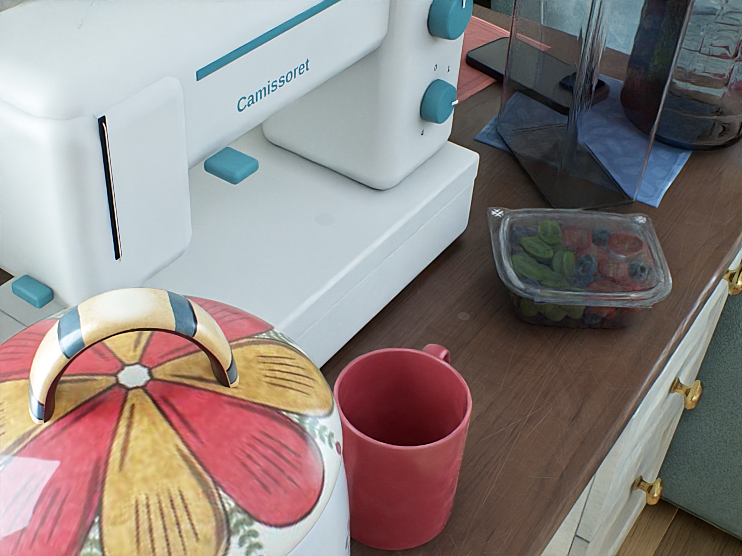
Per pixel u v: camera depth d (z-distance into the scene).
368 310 0.751
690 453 1.418
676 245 0.876
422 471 0.573
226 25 0.533
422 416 0.649
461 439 0.581
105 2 0.528
